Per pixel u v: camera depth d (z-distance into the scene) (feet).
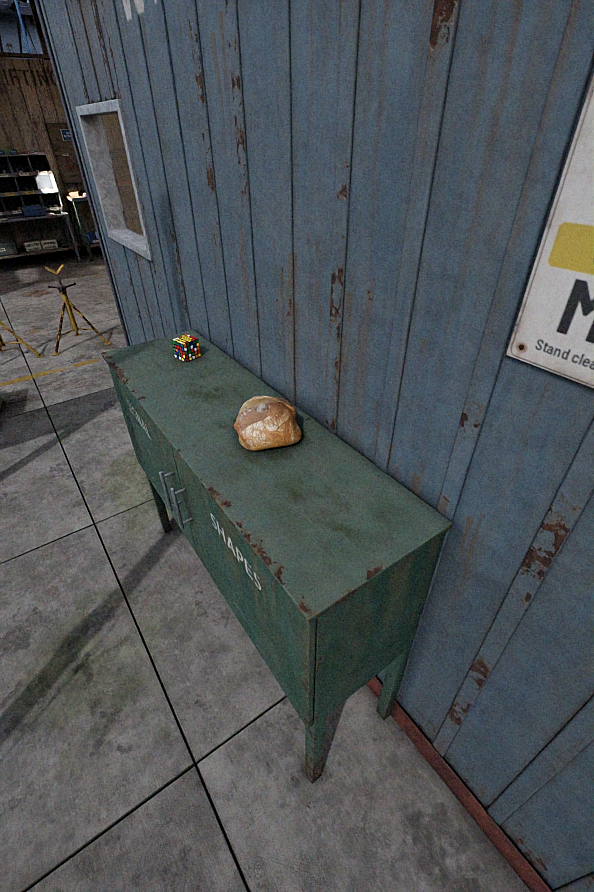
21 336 14.484
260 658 5.575
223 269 4.561
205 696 5.214
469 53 1.881
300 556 2.776
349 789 4.460
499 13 1.738
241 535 2.956
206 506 3.676
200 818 4.293
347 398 3.557
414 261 2.486
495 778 3.745
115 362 5.141
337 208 2.845
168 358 5.202
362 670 3.559
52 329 14.947
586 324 1.848
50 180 21.440
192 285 5.480
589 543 2.233
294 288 3.625
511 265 2.034
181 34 3.673
